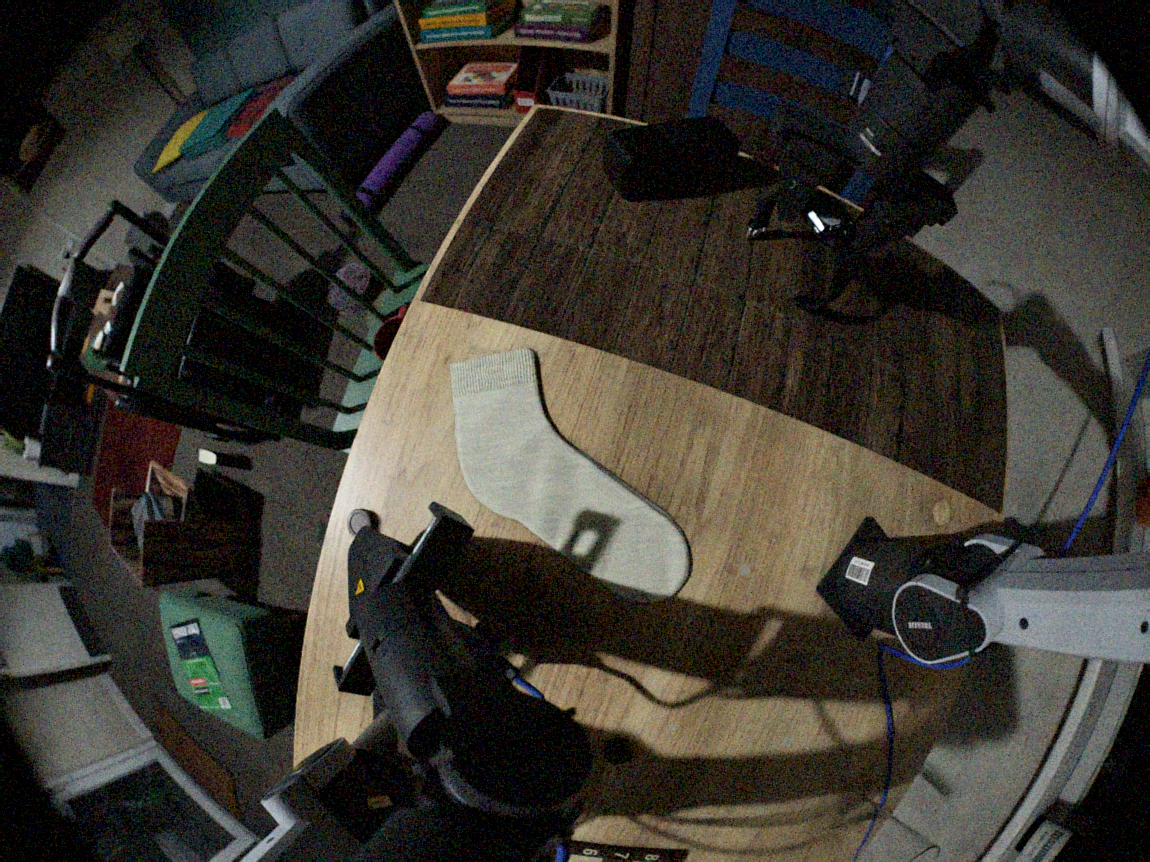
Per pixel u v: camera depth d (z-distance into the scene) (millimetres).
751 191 359
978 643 121
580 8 749
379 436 319
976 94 71
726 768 270
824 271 344
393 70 945
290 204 1261
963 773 234
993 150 371
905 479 310
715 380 324
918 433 316
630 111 991
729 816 259
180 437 1098
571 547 301
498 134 1283
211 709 607
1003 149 336
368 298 1129
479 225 351
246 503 1010
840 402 321
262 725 635
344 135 943
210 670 629
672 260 343
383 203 1234
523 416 317
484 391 320
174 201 1146
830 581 293
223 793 812
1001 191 385
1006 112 274
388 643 164
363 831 133
